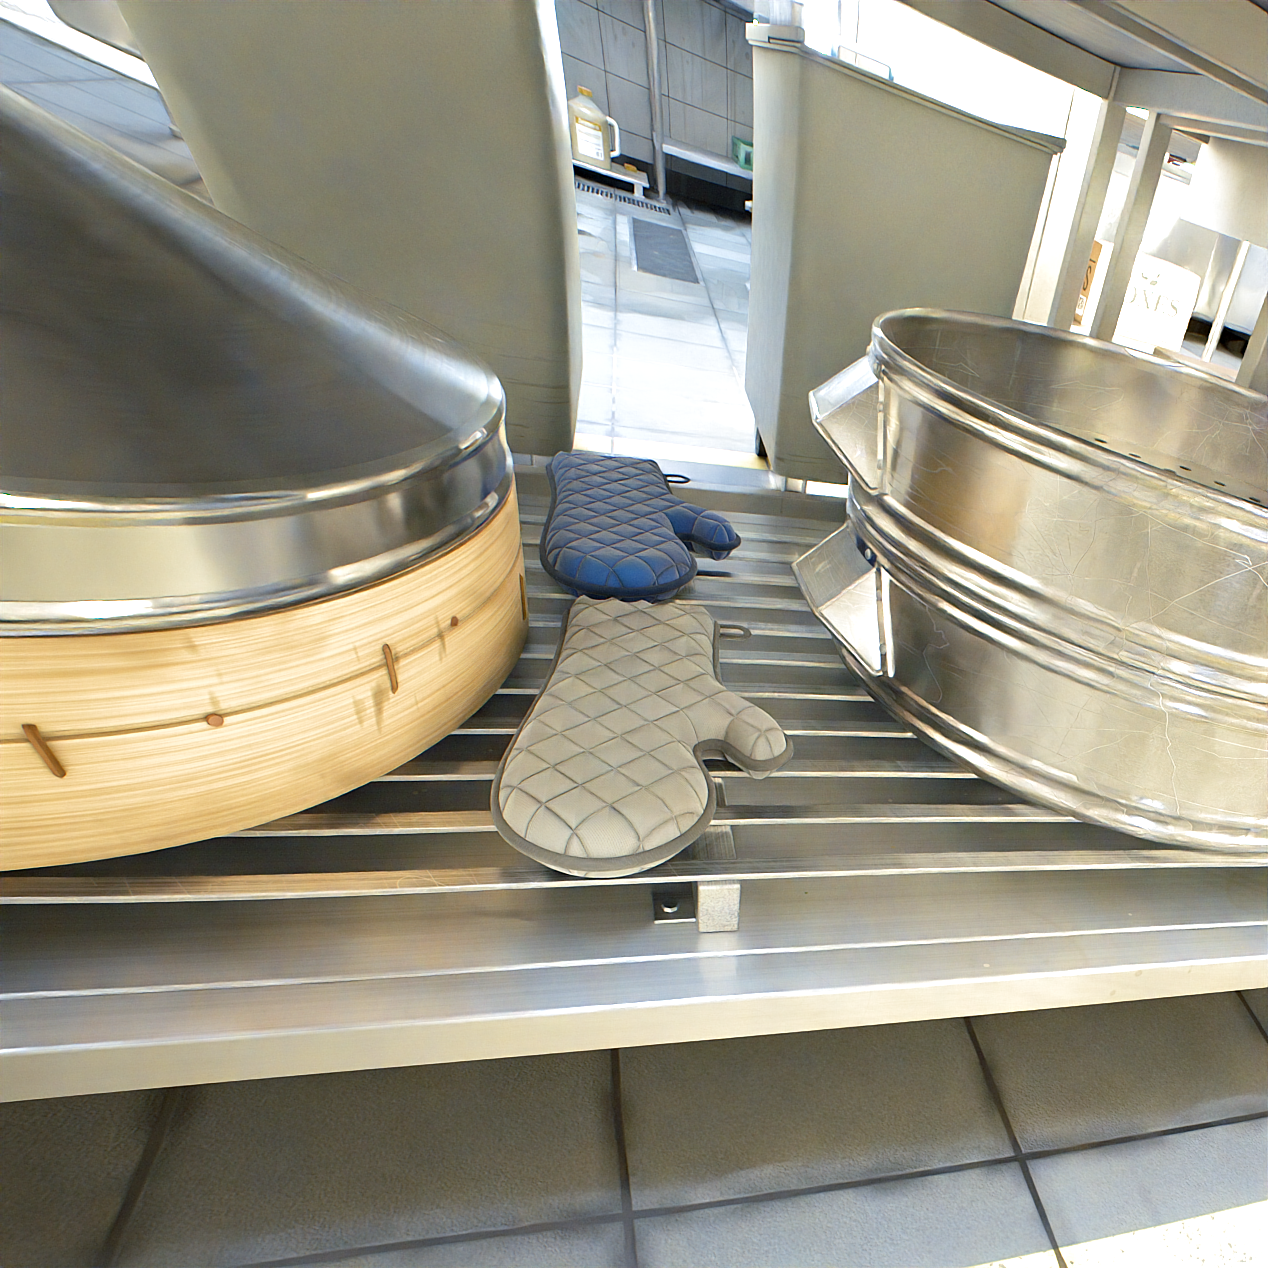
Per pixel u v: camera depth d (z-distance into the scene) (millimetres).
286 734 391
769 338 1361
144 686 338
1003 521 509
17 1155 503
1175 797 596
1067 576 511
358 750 428
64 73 2263
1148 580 501
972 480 507
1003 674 564
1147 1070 844
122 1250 483
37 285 330
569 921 487
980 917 589
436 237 991
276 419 362
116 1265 478
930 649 584
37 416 306
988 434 484
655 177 4551
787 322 1218
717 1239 610
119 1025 365
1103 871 663
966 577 539
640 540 671
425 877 426
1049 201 2443
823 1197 658
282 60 880
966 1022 822
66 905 397
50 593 308
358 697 415
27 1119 518
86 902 363
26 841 344
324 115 908
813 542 848
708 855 505
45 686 319
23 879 359
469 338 1067
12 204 342
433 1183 569
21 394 307
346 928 436
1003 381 799
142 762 351
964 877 613
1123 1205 731
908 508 550
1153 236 5221
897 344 660
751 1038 739
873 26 2036
